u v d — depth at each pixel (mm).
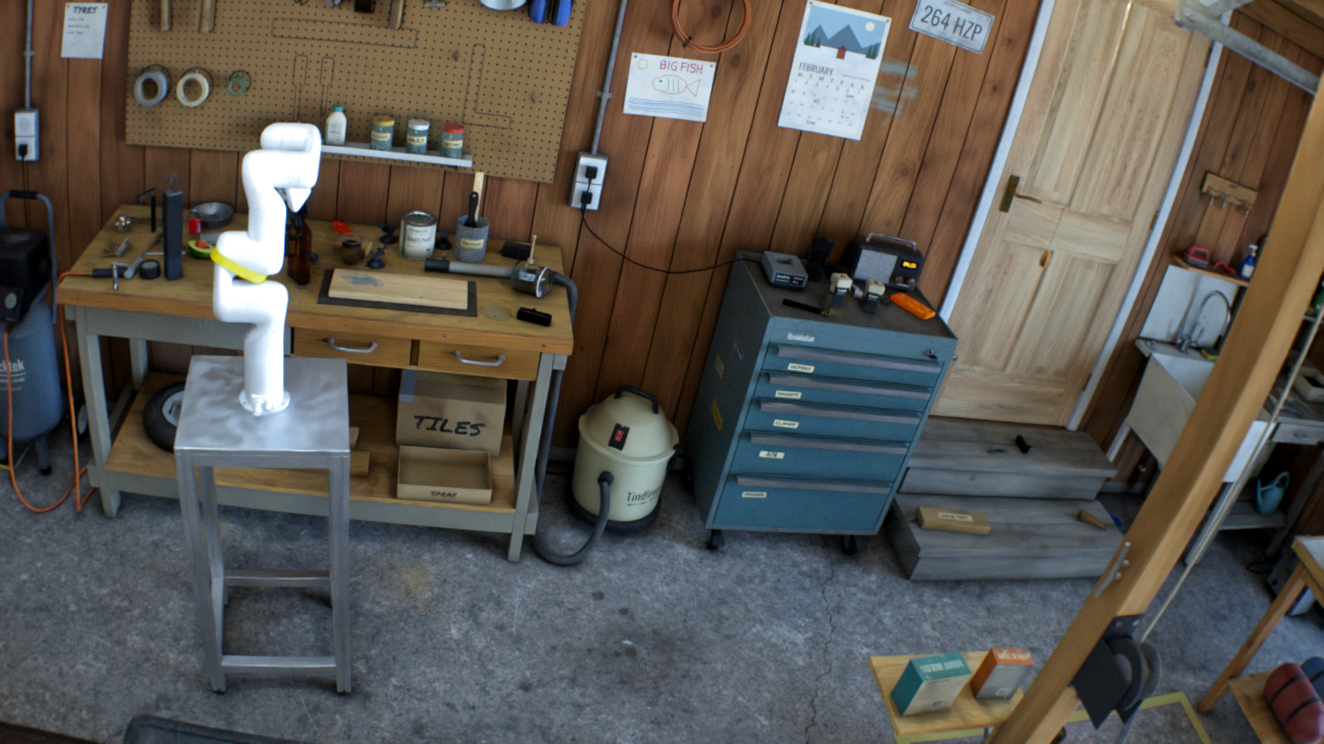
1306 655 3382
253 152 1930
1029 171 3285
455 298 2682
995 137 3179
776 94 2995
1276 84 3181
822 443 3125
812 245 3151
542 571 3125
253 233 1921
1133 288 3615
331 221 2999
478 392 3131
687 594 3174
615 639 2930
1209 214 3488
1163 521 1476
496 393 3149
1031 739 1762
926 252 3394
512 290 2841
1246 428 1367
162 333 2490
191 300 2419
